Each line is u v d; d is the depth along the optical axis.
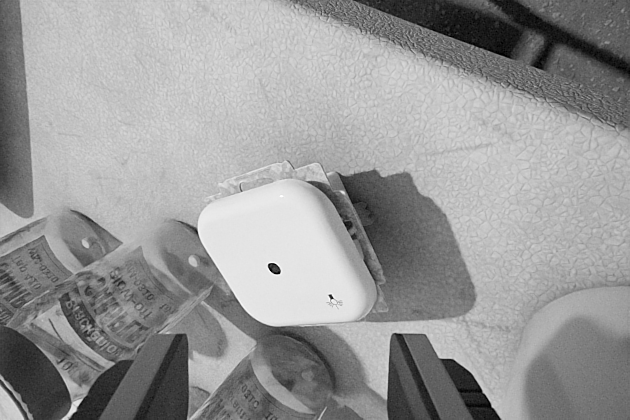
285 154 0.206
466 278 0.189
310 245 0.167
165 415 0.088
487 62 0.172
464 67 0.162
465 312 0.196
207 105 0.215
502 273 0.181
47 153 0.293
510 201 0.167
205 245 0.194
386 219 0.195
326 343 0.247
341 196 0.167
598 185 0.152
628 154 0.145
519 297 0.182
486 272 0.184
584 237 0.161
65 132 0.275
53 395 0.189
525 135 0.155
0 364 0.182
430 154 0.173
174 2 0.199
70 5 0.229
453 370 0.097
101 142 0.264
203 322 0.294
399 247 0.198
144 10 0.209
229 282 0.199
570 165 0.153
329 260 0.166
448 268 0.191
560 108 0.152
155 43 0.214
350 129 0.185
